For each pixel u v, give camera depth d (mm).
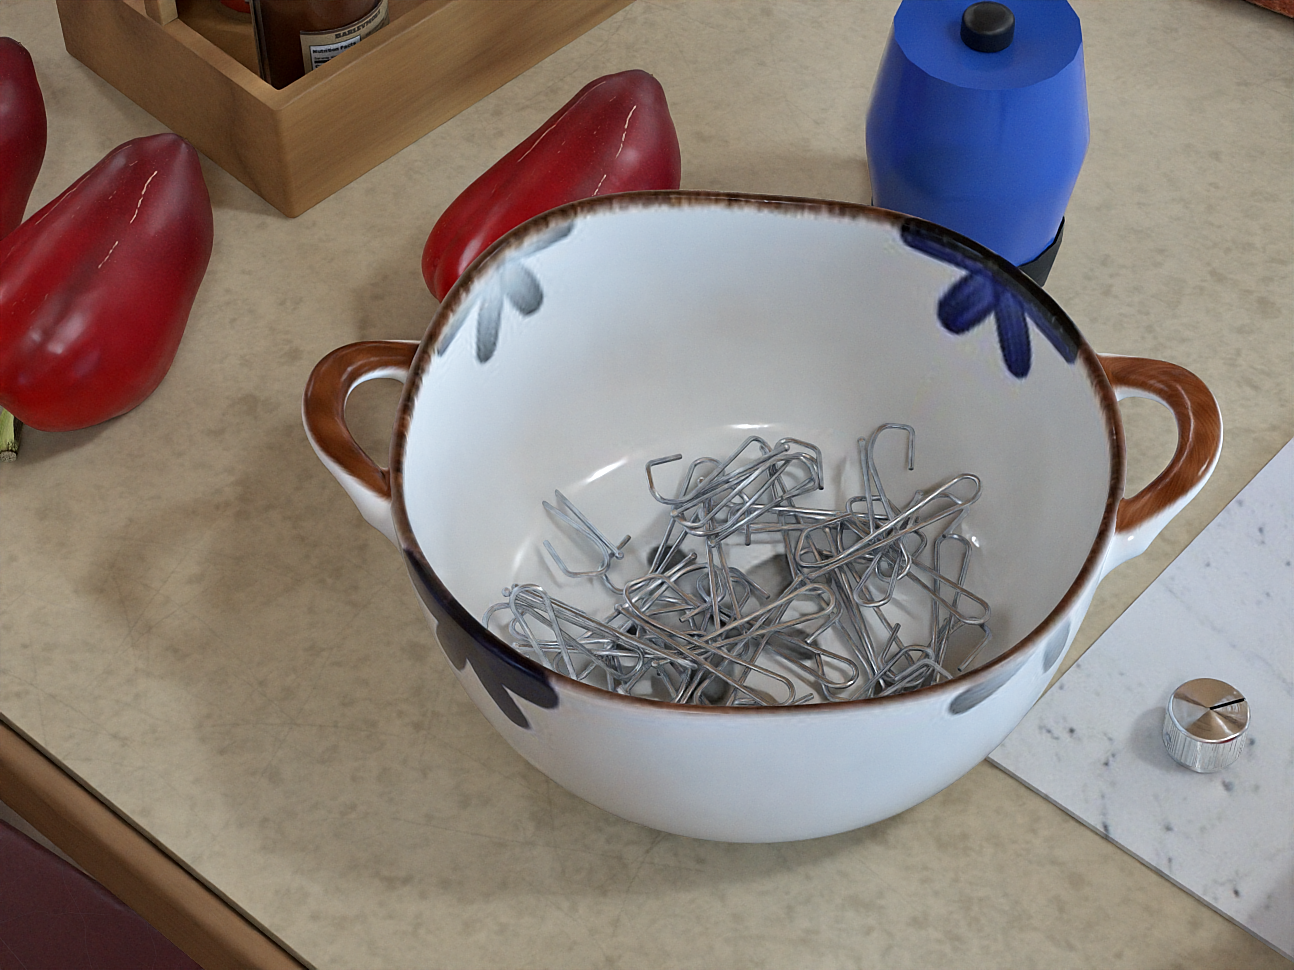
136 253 914
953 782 819
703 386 929
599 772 784
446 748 863
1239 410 955
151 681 881
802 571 893
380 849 838
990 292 874
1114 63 1077
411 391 841
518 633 869
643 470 925
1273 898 821
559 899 826
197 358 976
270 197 1023
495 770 857
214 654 888
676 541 900
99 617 899
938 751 781
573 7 1076
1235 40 1086
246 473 940
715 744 759
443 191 1032
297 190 1014
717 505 885
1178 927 818
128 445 948
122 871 844
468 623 766
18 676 883
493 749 863
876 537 888
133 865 839
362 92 1010
